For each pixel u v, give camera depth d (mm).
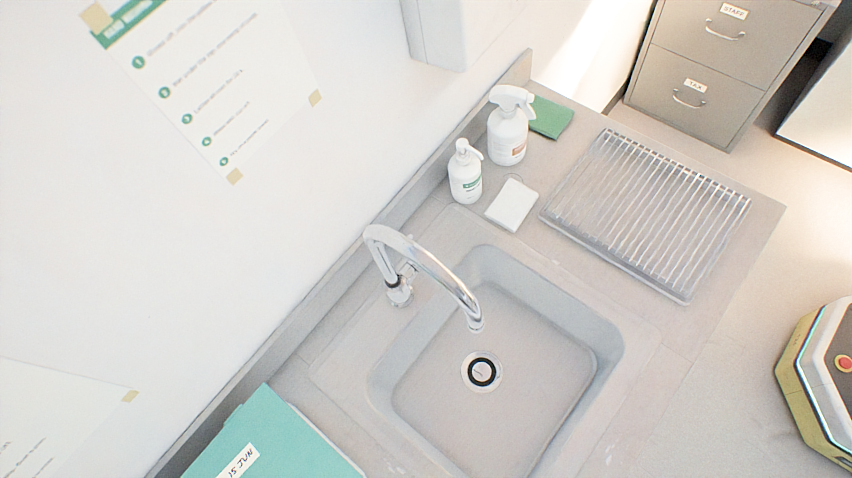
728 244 951
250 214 688
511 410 1032
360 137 797
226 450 784
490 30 705
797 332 1647
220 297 734
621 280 946
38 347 534
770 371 1670
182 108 515
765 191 1941
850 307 1482
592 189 1031
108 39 424
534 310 1111
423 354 1103
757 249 940
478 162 970
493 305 1131
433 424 1039
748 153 2018
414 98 863
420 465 851
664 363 875
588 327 994
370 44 696
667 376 865
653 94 2041
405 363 1059
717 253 942
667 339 891
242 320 812
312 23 593
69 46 405
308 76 632
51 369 561
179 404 799
